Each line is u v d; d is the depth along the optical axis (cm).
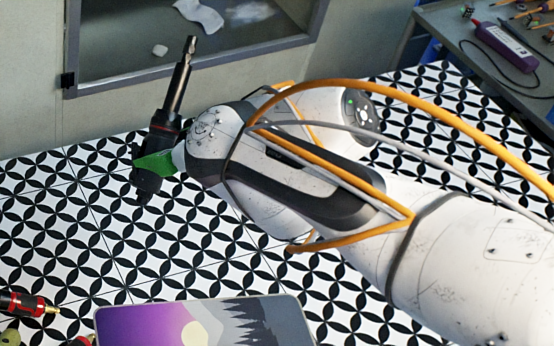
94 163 147.8
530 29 183.6
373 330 121.2
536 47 178.6
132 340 120.1
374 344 119.4
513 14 188.0
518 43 179.7
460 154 148.8
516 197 140.8
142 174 106.5
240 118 73.0
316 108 76.8
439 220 55.0
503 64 174.2
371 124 76.3
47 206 140.1
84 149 150.5
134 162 106.2
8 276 129.1
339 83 52.4
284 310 123.8
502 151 45.4
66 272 129.6
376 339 120.1
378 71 260.1
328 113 75.5
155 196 141.6
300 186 63.2
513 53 172.9
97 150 150.3
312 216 61.7
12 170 146.6
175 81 107.0
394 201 56.3
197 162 74.8
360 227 58.5
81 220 137.7
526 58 170.9
